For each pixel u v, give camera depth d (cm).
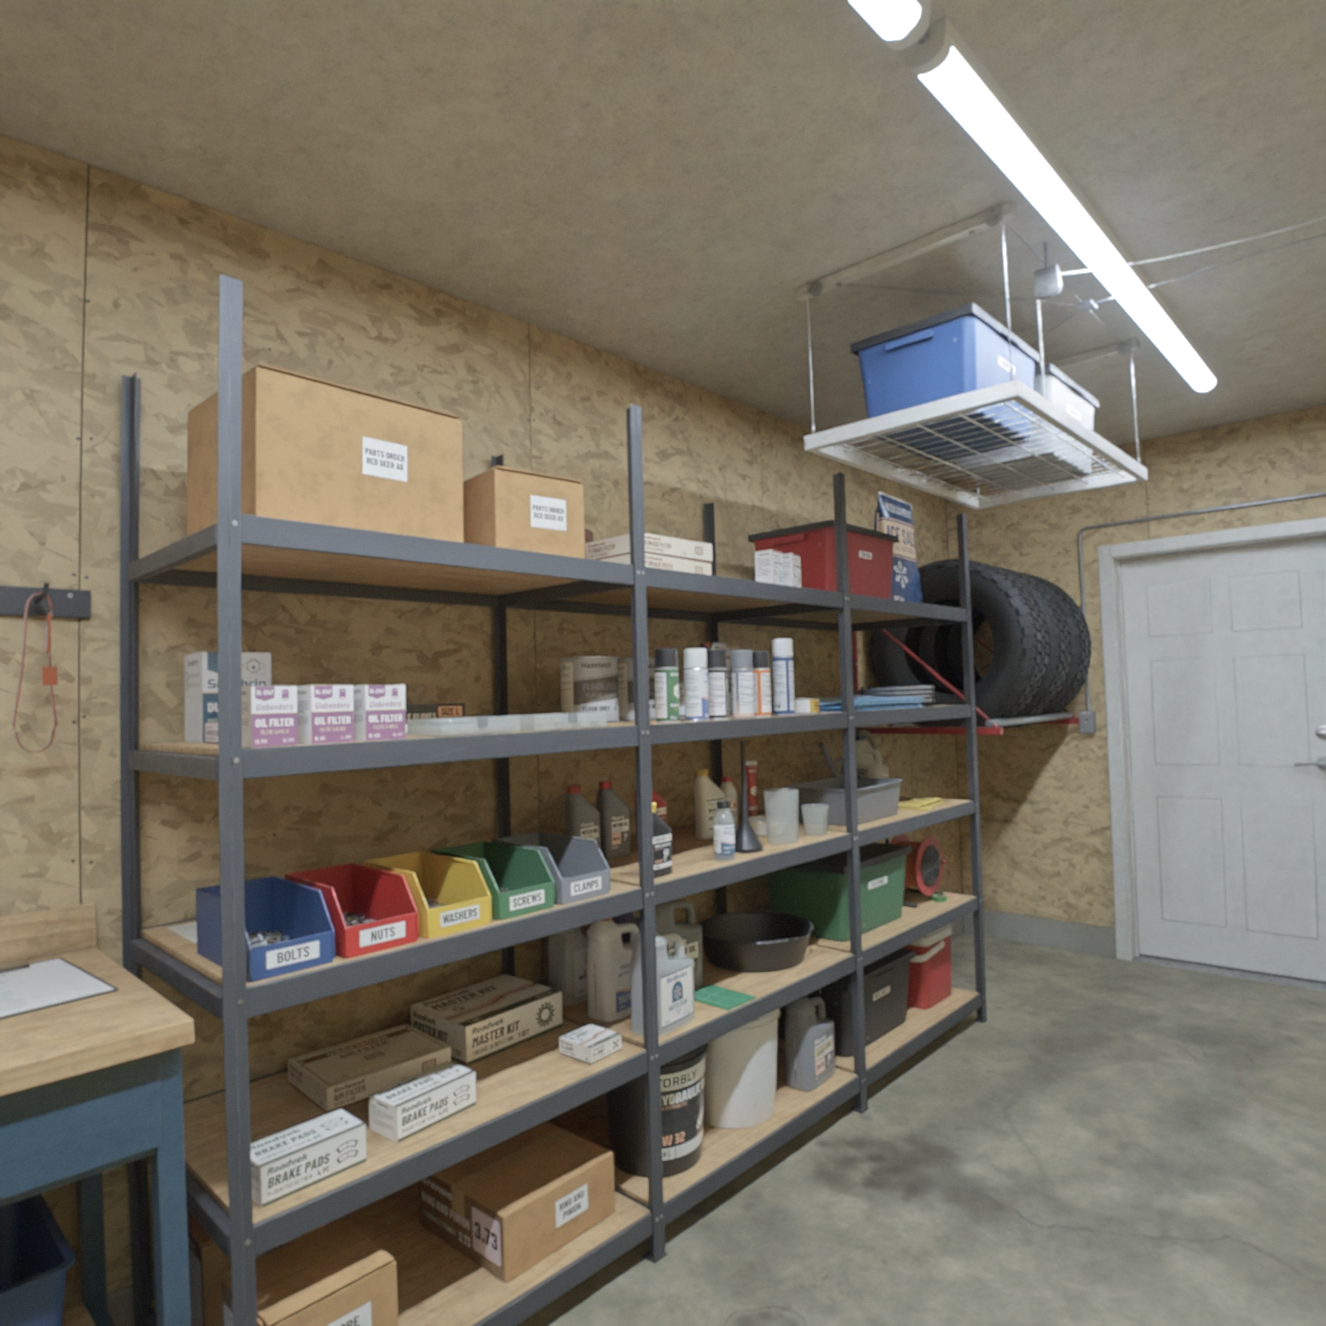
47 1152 118.3
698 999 240.9
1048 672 380.2
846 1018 290.2
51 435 174.3
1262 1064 296.5
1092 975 398.9
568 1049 204.5
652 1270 201.2
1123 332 288.2
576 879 196.1
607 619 288.9
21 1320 123.8
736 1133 242.5
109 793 179.0
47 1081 116.7
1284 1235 202.3
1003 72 163.3
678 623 315.1
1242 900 394.5
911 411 222.5
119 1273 174.2
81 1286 164.6
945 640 436.8
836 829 289.3
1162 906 417.8
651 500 307.8
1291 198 207.3
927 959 329.6
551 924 187.1
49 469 173.8
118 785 180.4
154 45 148.9
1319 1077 284.0
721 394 340.5
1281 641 385.5
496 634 252.3
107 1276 172.6
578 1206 196.8
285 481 156.0
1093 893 431.0
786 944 262.8
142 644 185.3
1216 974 392.0
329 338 220.8
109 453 182.2
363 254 224.9
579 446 283.5
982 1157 245.9
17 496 169.5
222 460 140.9
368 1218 205.0
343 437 165.2
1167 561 418.7
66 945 169.0
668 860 223.1
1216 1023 335.1
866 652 414.0
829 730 386.3
